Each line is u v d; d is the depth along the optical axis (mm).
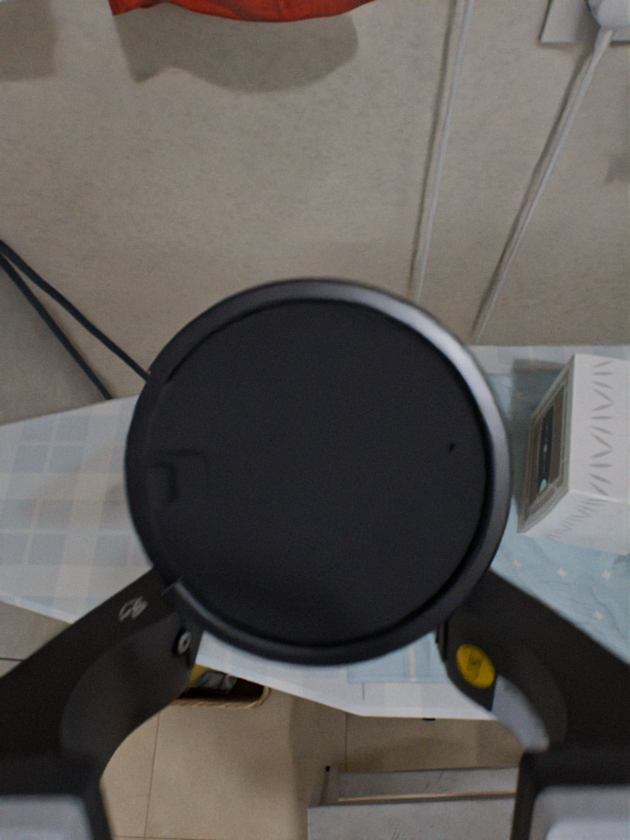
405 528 114
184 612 115
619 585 469
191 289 777
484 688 121
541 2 446
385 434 113
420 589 115
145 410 115
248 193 624
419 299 785
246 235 682
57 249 712
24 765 77
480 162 581
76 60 496
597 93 512
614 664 103
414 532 114
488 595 124
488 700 121
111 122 550
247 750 1221
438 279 746
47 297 801
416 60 489
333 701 446
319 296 108
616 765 74
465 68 494
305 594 117
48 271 750
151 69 502
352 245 693
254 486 115
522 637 111
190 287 773
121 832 1169
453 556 114
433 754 1204
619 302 780
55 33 476
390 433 113
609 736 89
